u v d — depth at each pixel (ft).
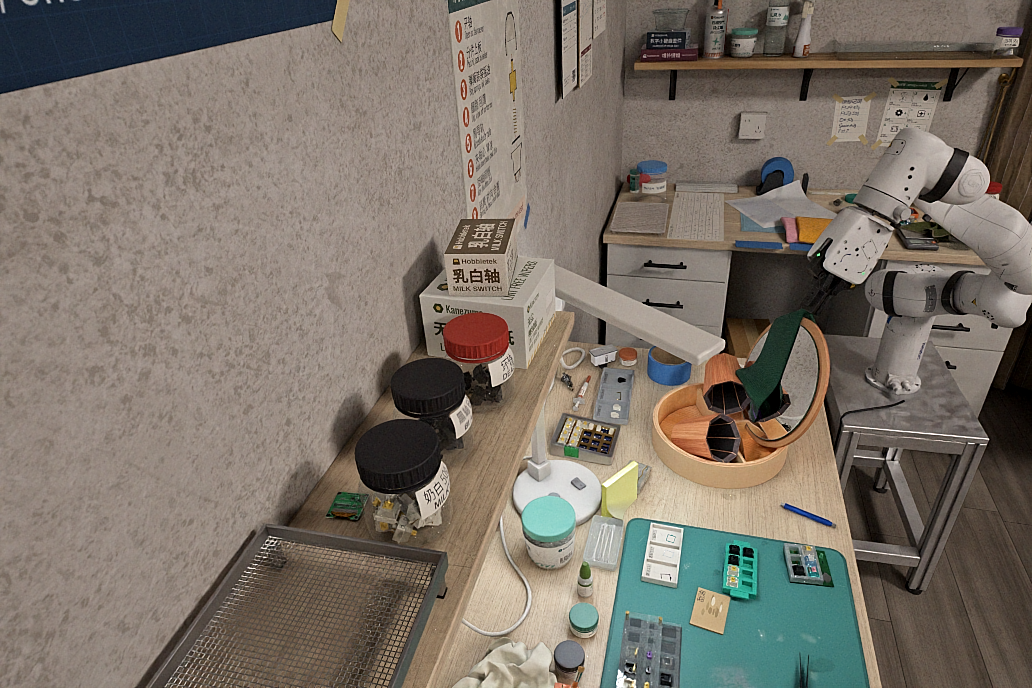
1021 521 6.311
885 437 4.958
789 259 8.174
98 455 1.128
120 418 1.166
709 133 7.662
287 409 1.665
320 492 1.801
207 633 1.348
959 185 3.225
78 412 1.083
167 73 1.195
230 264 1.408
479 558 1.586
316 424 1.806
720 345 2.372
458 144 2.654
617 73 7.004
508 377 2.045
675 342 2.386
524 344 2.206
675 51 6.902
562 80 4.160
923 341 5.074
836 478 3.621
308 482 1.793
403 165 2.182
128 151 1.130
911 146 3.210
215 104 1.320
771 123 7.428
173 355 1.275
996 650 5.225
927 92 6.868
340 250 1.843
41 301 1.003
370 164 1.964
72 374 1.066
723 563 3.169
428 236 2.443
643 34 7.310
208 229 1.335
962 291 4.399
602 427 4.020
